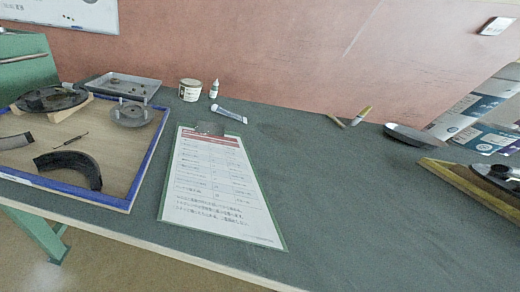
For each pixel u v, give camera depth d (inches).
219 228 10.17
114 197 10.32
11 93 28.22
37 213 10.68
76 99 19.81
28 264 29.11
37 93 19.78
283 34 57.43
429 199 14.32
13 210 18.84
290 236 10.35
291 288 8.33
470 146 22.95
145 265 30.75
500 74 19.58
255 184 13.49
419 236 11.29
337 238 10.56
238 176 14.04
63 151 12.26
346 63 58.08
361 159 18.37
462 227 12.27
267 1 53.53
